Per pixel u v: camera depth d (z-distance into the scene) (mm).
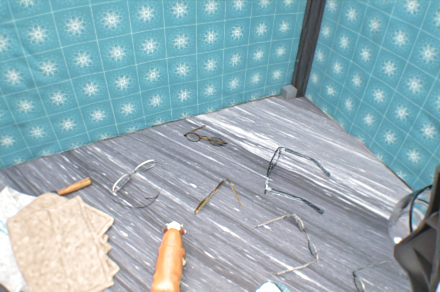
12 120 625
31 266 445
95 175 685
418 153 654
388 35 634
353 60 763
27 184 649
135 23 632
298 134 835
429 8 524
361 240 582
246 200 653
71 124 705
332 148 797
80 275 481
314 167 739
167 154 751
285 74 947
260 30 799
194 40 722
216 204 642
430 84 577
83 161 717
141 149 761
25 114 632
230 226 601
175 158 742
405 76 629
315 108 939
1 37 507
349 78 795
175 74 764
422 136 632
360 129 809
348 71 791
